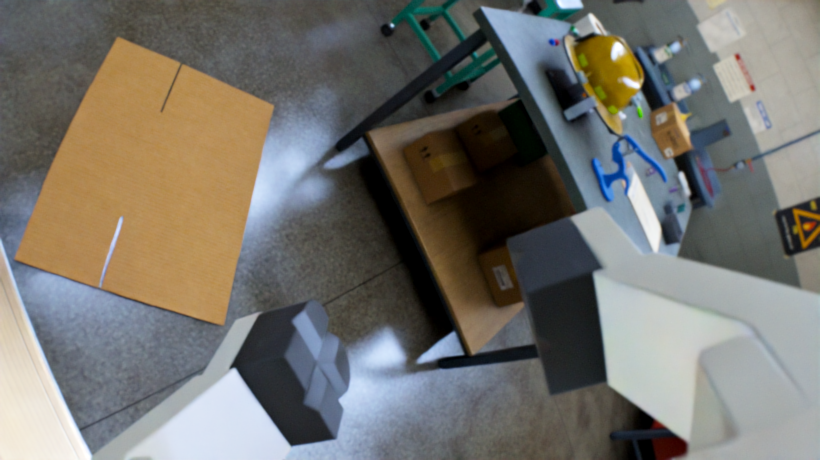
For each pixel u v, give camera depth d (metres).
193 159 1.486
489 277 1.770
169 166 1.435
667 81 2.918
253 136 1.636
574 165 1.119
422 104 2.243
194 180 1.467
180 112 1.510
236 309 1.421
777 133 2.391
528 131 2.091
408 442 1.602
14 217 1.146
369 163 1.910
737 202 2.828
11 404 0.343
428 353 1.774
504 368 1.996
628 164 1.418
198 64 1.615
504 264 1.695
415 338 1.761
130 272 1.273
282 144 1.703
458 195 1.843
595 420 2.336
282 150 1.695
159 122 1.459
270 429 0.065
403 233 1.891
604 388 2.482
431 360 1.772
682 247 3.347
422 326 1.798
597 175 1.188
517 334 2.116
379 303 1.718
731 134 2.532
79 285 1.196
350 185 1.817
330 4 2.126
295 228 1.623
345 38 2.095
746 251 2.853
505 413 1.920
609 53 1.051
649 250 1.311
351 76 2.025
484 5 3.145
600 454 2.288
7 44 1.250
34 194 1.193
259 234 1.542
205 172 1.496
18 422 0.342
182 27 1.627
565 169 1.107
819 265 2.315
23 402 0.349
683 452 2.022
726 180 2.863
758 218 2.704
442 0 2.780
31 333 0.373
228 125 1.595
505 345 2.043
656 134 1.805
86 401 1.114
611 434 2.390
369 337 1.649
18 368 0.356
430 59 2.430
